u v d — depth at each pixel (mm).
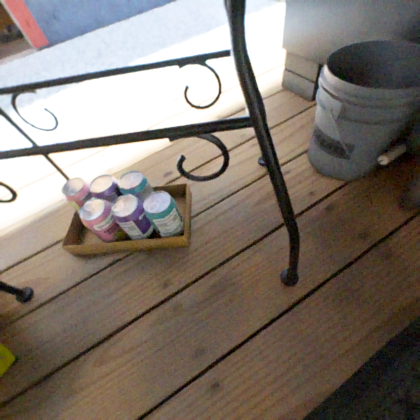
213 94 897
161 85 1013
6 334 483
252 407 362
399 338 380
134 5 1600
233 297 459
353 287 438
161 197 472
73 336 461
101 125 896
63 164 783
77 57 1355
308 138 684
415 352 367
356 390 351
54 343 459
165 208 450
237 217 564
